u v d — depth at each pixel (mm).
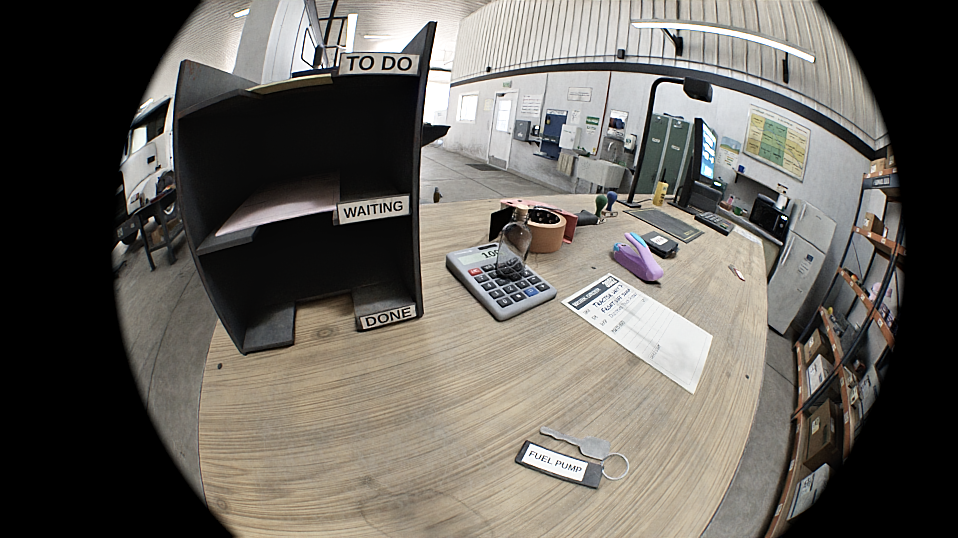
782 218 1556
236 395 107
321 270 295
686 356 253
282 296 231
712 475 108
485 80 6384
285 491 64
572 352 260
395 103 238
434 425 166
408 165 207
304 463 95
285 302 225
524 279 352
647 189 3035
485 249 403
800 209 1267
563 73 4194
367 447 132
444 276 356
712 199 1207
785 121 1388
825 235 1008
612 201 706
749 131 1903
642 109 3166
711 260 566
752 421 147
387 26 6693
